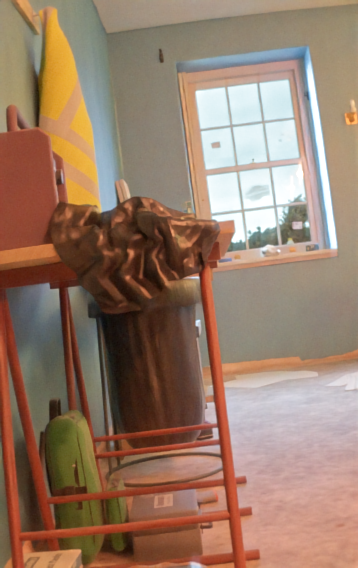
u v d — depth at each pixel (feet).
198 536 6.361
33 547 6.616
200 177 20.231
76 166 8.951
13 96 8.091
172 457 10.466
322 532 6.551
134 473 9.783
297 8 18.902
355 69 18.953
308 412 12.502
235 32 19.040
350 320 18.988
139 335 9.146
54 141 8.915
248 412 13.301
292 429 11.294
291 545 6.337
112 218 4.876
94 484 6.523
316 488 7.974
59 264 5.476
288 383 16.221
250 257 20.284
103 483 9.434
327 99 18.979
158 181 19.114
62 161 5.736
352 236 18.977
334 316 18.999
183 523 5.038
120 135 19.137
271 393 15.140
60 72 9.063
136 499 6.935
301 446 10.078
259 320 19.055
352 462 8.839
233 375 18.932
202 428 8.446
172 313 9.211
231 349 19.079
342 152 18.974
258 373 18.593
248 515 7.364
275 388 15.750
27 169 4.908
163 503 6.687
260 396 14.945
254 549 6.134
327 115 18.981
